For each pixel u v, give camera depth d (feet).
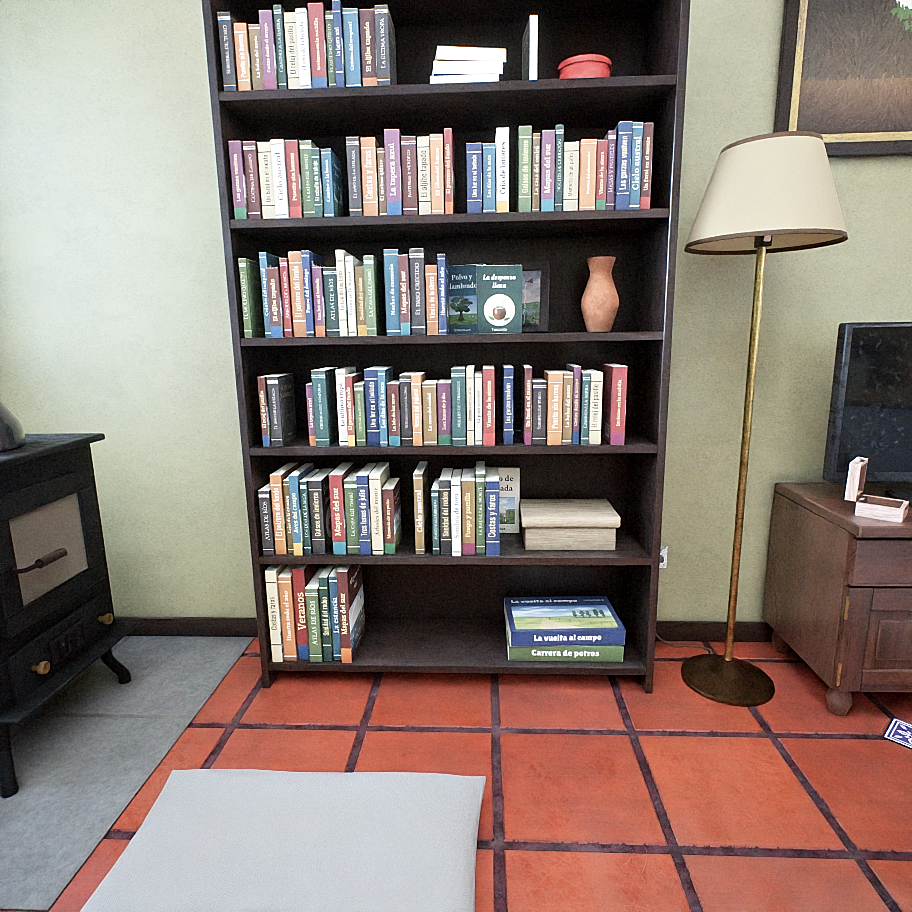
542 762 4.765
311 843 3.653
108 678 6.007
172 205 5.953
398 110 5.051
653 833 4.076
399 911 3.166
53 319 6.240
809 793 4.419
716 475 6.235
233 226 4.974
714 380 6.042
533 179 4.879
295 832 3.727
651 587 5.427
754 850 3.944
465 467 6.272
